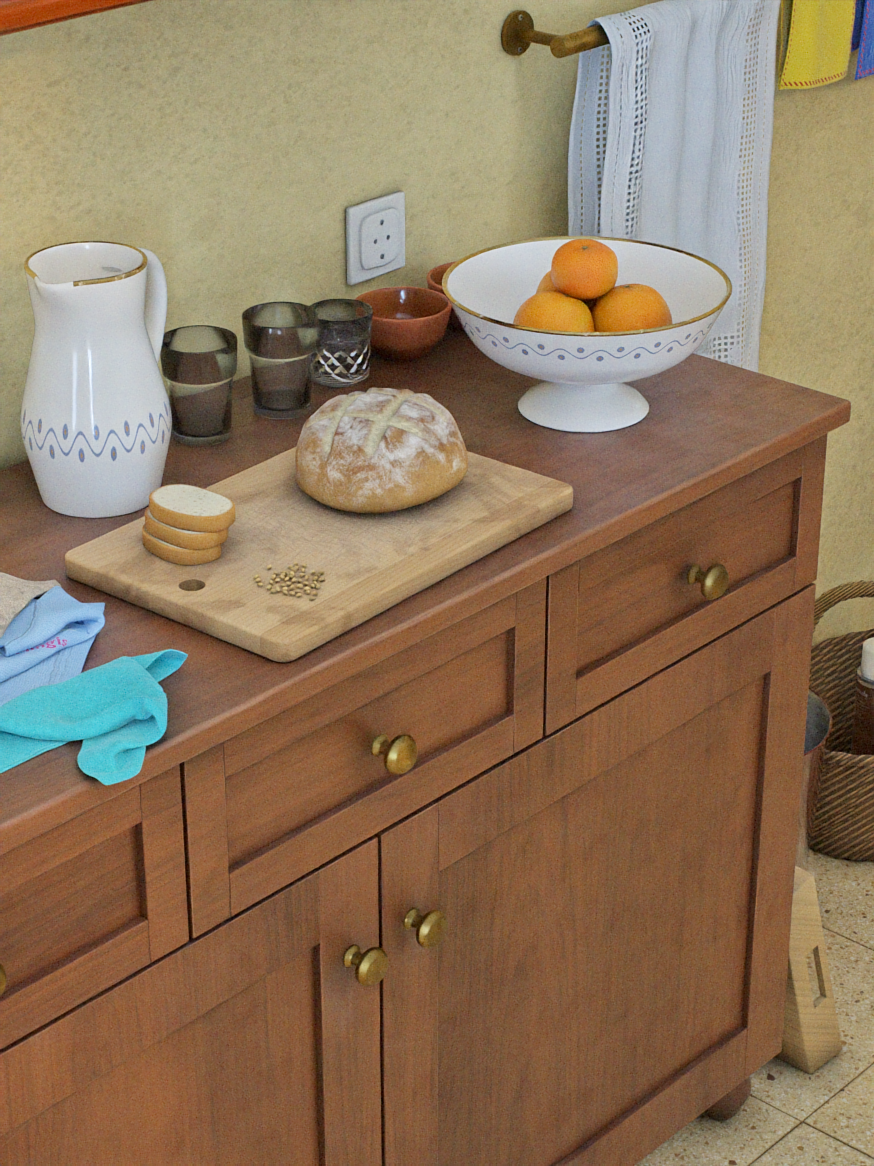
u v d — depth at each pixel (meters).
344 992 2.103
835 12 2.922
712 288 2.364
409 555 2.055
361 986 2.118
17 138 2.182
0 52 2.140
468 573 2.071
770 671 2.480
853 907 3.164
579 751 2.262
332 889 2.047
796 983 2.760
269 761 1.950
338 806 2.032
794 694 2.528
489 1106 2.344
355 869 2.062
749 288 3.121
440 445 2.115
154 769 1.818
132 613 2.006
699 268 2.393
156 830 1.862
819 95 3.108
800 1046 2.832
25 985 1.811
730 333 2.944
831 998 2.821
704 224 2.830
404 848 2.105
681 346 2.269
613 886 2.392
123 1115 1.946
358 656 1.956
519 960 2.307
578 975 2.393
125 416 2.125
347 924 2.077
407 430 2.115
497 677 2.145
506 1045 2.334
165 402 2.167
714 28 2.732
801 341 3.250
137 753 1.798
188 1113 2.007
